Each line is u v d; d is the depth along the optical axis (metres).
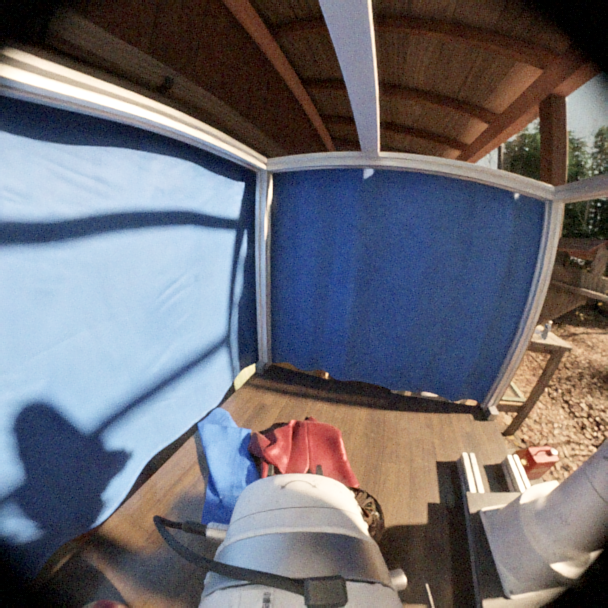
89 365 0.197
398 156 0.318
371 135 0.269
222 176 0.371
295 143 1.224
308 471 0.315
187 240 0.321
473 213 0.329
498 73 0.407
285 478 0.097
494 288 0.345
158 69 0.270
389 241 0.431
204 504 0.234
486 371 0.409
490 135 0.764
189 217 0.313
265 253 0.498
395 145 1.808
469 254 0.361
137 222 0.230
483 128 0.878
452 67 0.526
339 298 0.513
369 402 0.486
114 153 0.167
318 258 0.500
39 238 0.119
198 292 0.370
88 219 0.169
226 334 0.494
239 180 0.425
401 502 0.239
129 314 0.248
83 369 0.188
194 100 0.411
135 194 0.215
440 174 0.312
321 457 0.332
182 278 0.327
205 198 0.342
